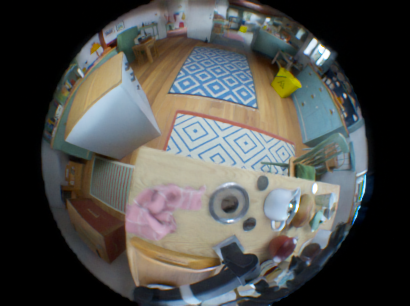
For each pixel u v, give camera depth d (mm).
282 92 1354
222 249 228
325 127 775
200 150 1092
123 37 571
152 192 263
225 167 307
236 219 263
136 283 128
